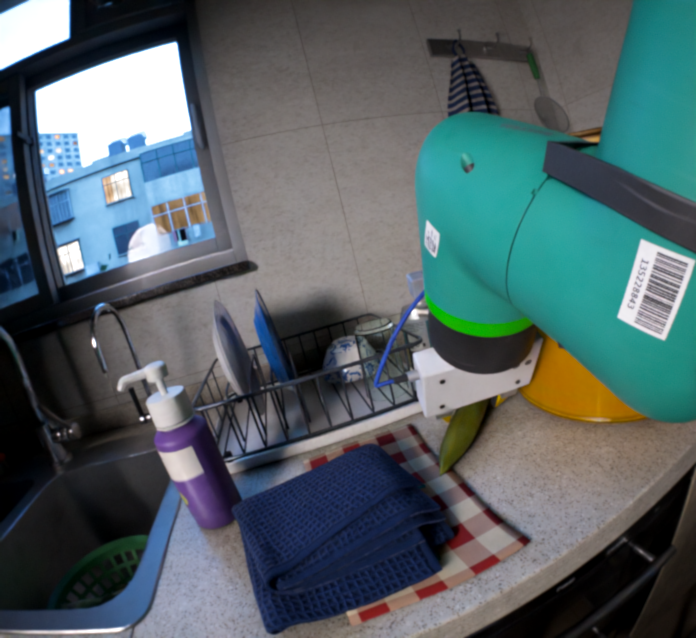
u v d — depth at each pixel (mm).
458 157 177
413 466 355
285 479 385
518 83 783
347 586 203
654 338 95
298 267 710
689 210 71
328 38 649
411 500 267
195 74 683
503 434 369
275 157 665
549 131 154
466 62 687
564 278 126
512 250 150
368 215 732
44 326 556
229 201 754
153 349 654
